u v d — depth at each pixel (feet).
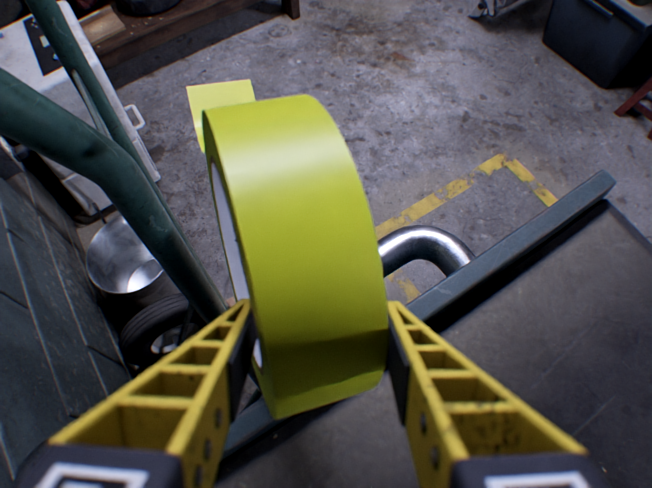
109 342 3.590
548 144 4.954
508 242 0.764
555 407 0.678
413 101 5.275
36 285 2.723
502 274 0.794
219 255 4.416
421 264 4.321
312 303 0.335
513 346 0.725
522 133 5.031
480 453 0.246
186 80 5.542
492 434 0.243
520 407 0.240
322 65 5.588
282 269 0.327
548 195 4.641
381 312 0.355
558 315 0.747
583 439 0.654
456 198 4.648
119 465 0.186
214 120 0.376
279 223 0.329
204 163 4.932
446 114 5.174
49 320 2.630
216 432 0.267
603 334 0.728
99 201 4.426
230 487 0.640
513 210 4.569
